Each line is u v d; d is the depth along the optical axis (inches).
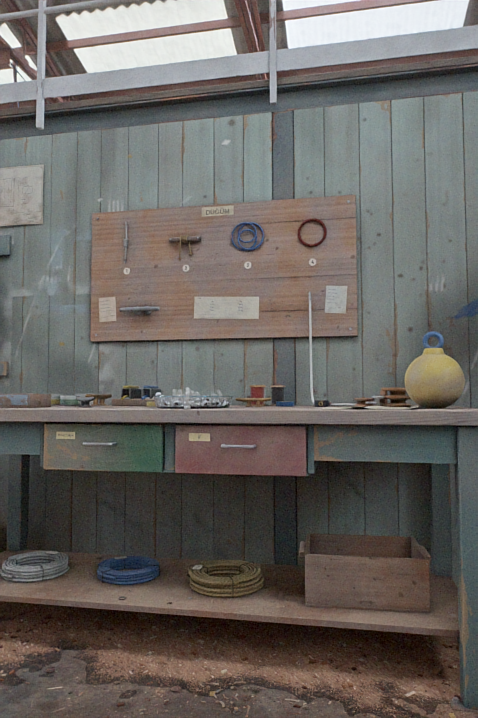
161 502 101.38
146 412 72.32
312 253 97.76
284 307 98.18
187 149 104.32
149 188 105.40
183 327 101.63
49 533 105.31
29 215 109.64
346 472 95.27
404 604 72.05
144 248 104.02
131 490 102.65
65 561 88.16
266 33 317.72
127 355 104.33
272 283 98.86
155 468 72.46
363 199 97.34
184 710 63.70
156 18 309.36
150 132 106.02
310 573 74.00
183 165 104.29
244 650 77.51
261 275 99.33
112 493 103.35
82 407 82.92
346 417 67.30
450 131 95.15
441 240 94.40
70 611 90.96
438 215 94.74
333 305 96.50
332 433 69.06
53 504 105.49
